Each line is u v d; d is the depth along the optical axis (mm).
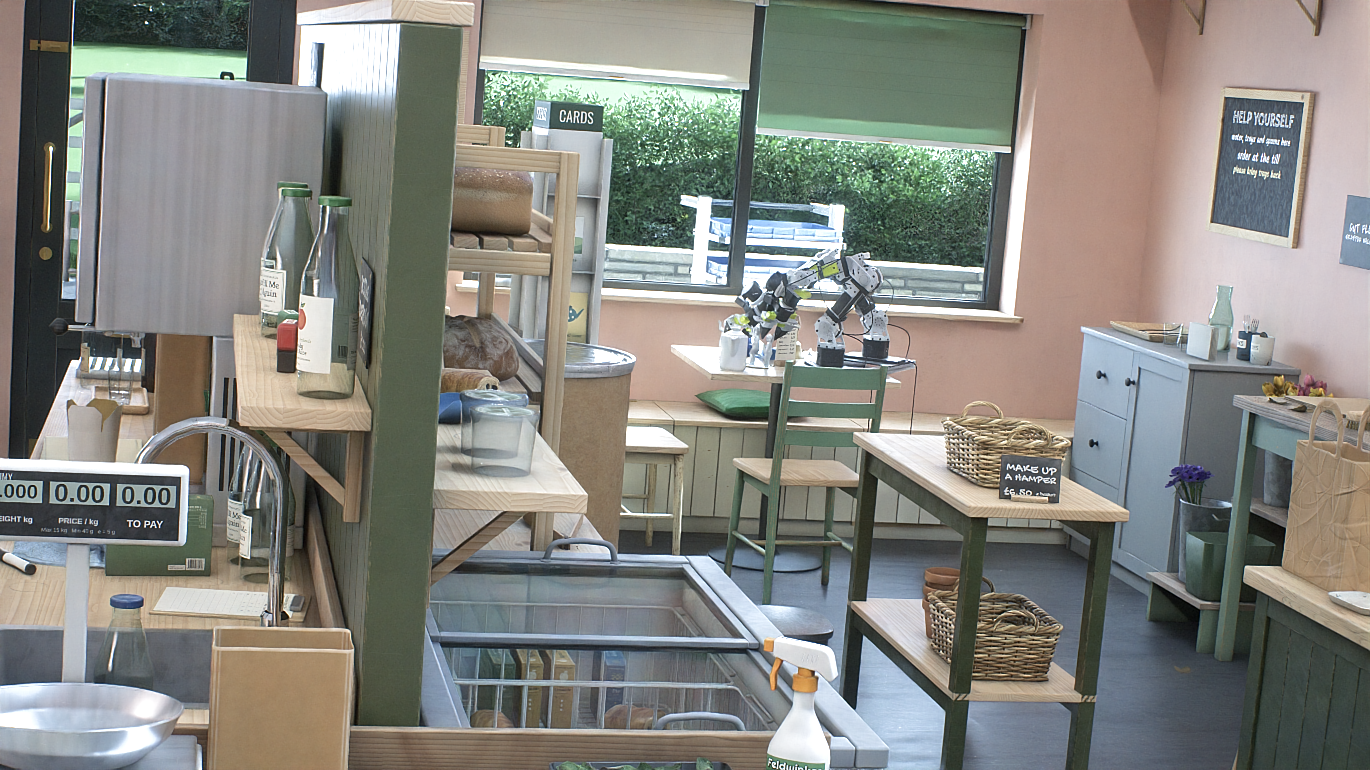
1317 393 7390
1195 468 7526
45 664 3221
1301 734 4188
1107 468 8422
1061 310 9183
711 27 8838
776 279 7811
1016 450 5537
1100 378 8477
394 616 2849
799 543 7609
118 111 3674
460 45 2750
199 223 3732
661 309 8818
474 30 8482
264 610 3413
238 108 3715
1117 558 8292
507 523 3059
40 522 2567
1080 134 9076
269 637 2741
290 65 8385
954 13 9002
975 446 5556
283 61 8377
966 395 9154
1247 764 4376
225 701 2643
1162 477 7958
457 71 2754
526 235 4182
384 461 2814
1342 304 7586
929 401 9124
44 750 2440
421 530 2839
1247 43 8373
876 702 6423
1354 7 7592
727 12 8845
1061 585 8155
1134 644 7354
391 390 2801
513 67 8686
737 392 8678
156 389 4312
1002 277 9287
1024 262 9114
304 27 5584
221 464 3805
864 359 8077
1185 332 8632
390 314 2785
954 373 9127
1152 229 9142
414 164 2761
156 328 3745
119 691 2610
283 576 3096
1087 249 9164
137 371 5521
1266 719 4324
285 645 2747
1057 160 9073
